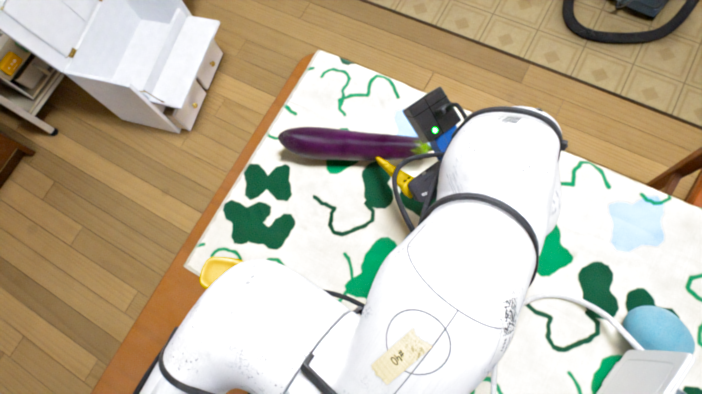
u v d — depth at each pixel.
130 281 1.434
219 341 0.282
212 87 1.598
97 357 1.379
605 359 0.566
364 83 0.722
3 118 1.690
